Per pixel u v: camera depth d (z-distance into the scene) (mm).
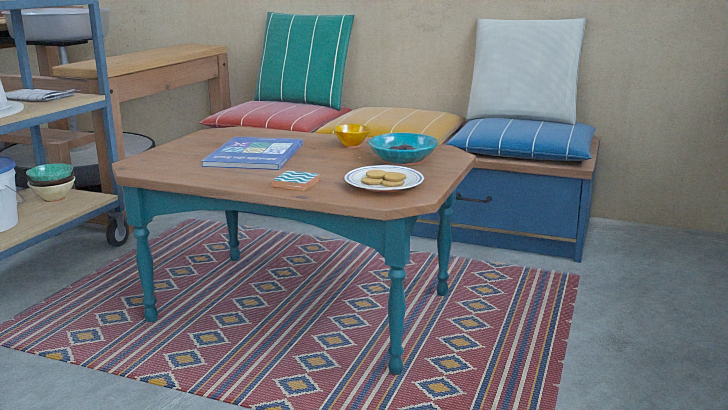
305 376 1652
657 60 2448
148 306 1887
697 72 2414
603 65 2519
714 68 2391
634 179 2605
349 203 1500
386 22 2766
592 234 2532
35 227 2062
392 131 2409
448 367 1688
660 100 2486
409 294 2064
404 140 1904
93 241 2477
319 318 1925
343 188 1602
